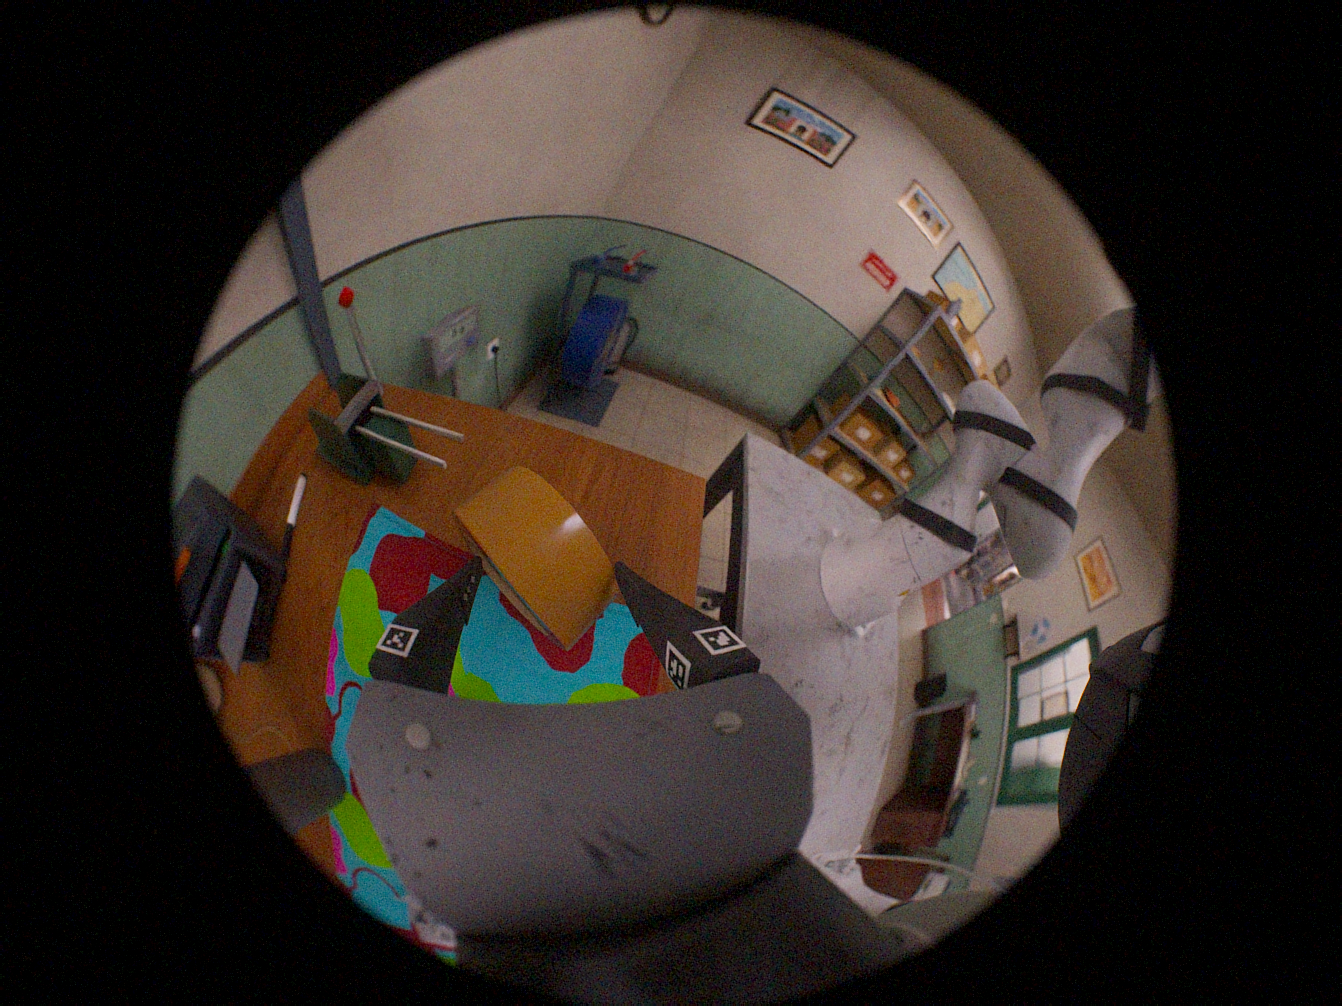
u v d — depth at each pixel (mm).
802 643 298
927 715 1291
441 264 292
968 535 172
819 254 941
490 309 698
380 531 169
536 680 190
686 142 370
